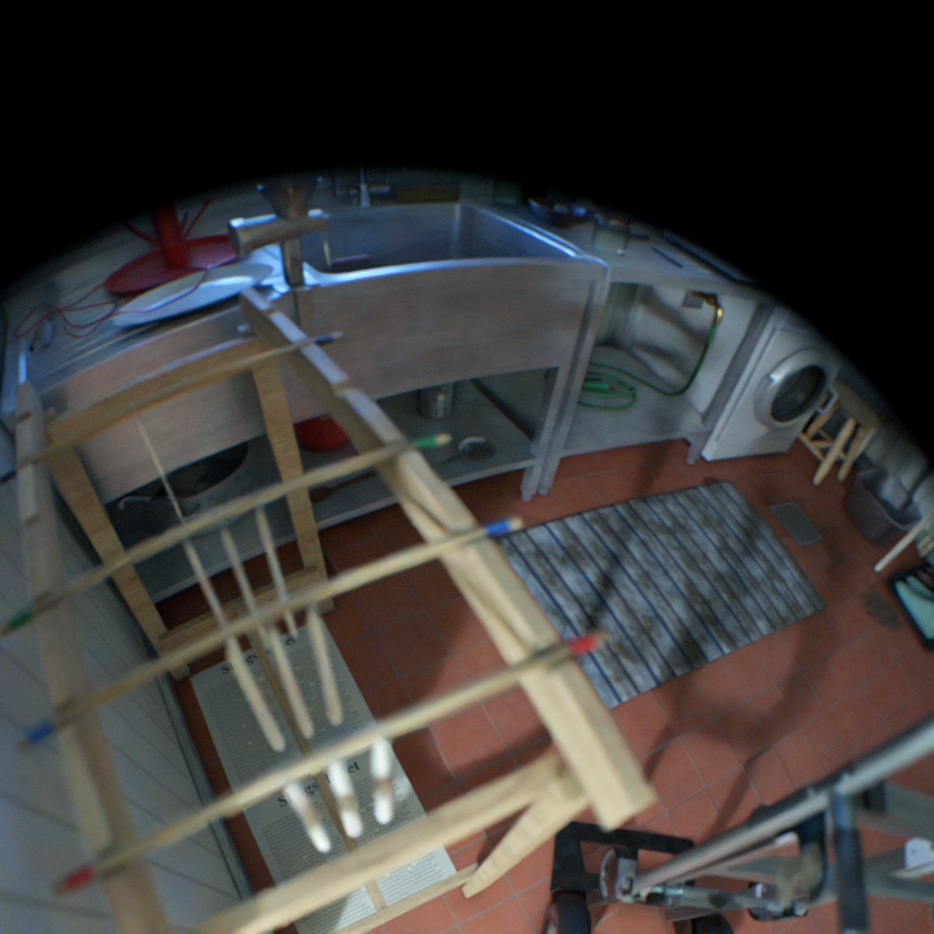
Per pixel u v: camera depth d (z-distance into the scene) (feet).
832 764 4.539
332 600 4.745
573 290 2.592
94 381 2.158
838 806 1.240
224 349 2.035
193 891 2.906
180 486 4.498
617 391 4.865
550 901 4.312
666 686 4.706
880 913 4.194
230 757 4.592
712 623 4.844
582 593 4.897
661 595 4.906
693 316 3.947
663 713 4.648
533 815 1.803
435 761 4.565
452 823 1.499
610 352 5.094
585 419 4.707
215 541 4.335
